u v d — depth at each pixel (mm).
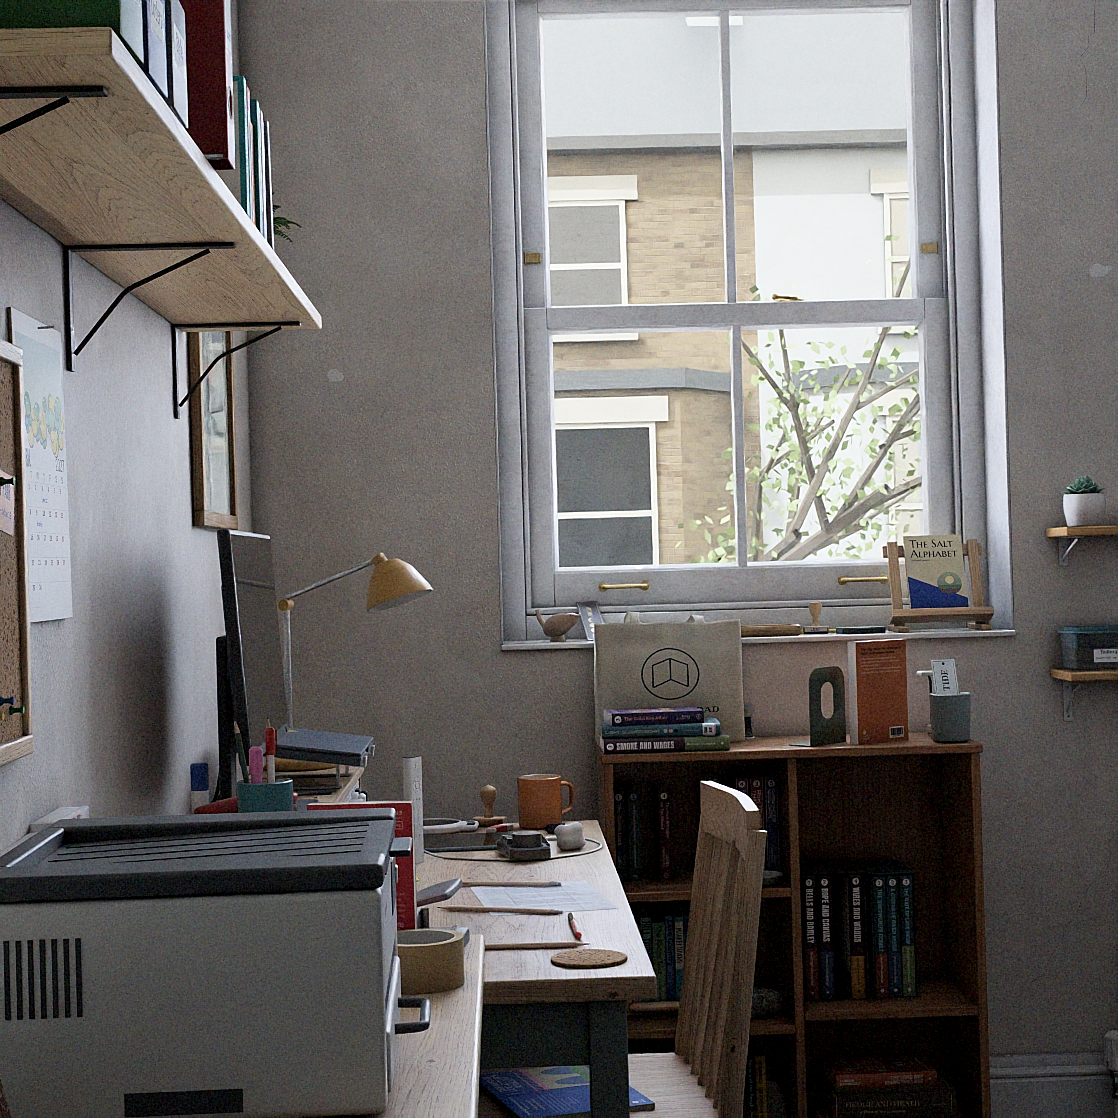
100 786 2439
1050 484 4042
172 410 3056
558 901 2810
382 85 4010
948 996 3828
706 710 3885
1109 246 4048
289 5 4006
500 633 4310
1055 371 4044
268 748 2581
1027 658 4039
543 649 4003
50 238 2249
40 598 2114
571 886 2937
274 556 3999
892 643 3820
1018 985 4034
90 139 1757
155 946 1503
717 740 3727
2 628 1937
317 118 4006
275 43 4005
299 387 4002
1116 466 4046
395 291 4008
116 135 1744
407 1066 1675
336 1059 1510
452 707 4007
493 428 4012
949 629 4161
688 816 3987
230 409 3610
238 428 3827
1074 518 3943
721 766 3990
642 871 3978
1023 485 4041
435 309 4010
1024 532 4040
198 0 1957
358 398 4005
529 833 3221
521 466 4212
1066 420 4044
